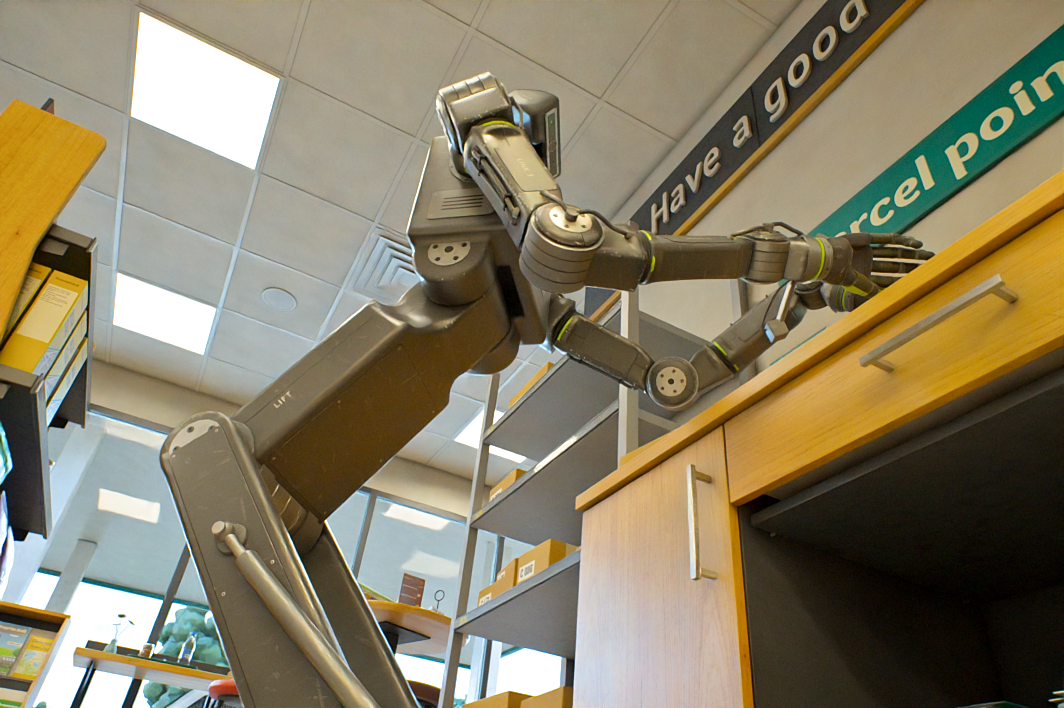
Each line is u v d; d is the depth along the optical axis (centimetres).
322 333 449.0
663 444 129.4
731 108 275.8
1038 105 152.4
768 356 206.0
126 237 395.4
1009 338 78.1
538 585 184.8
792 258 96.4
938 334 86.5
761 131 249.8
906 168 180.9
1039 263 78.0
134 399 496.6
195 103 319.8
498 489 244.0
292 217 371.4
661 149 317.2
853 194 197.7
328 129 325.1
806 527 108.4
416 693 231.8
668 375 126.8
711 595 106.2
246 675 70.0
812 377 103.3
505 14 274.7
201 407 516.1
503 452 549.7
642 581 123.0
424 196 110.3
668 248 88.7
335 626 98.4
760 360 208.6
